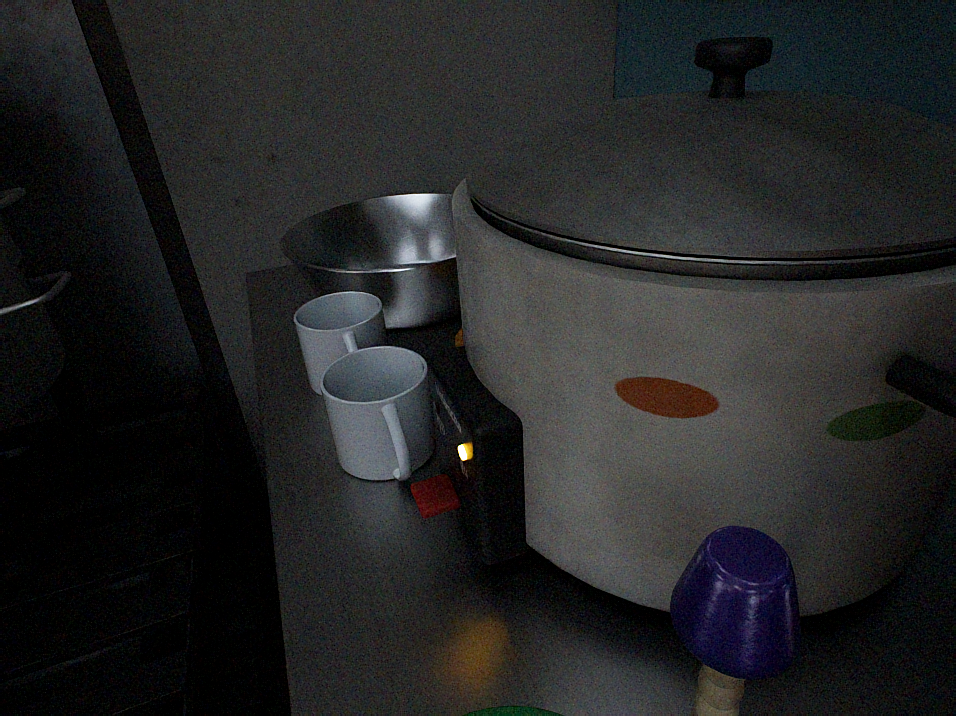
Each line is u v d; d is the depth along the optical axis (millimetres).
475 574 409
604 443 300
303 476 508
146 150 834
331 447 540
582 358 284
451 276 676
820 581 316
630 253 255
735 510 291
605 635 364
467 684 343
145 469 780
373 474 491
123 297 908
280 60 842
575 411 302
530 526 376
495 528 370
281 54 840
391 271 639
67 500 751
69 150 799
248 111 857
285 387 633
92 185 827
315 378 602
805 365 245
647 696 331
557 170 307
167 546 662
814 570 311
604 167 292
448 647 364
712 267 251
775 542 212
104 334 923
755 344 244
